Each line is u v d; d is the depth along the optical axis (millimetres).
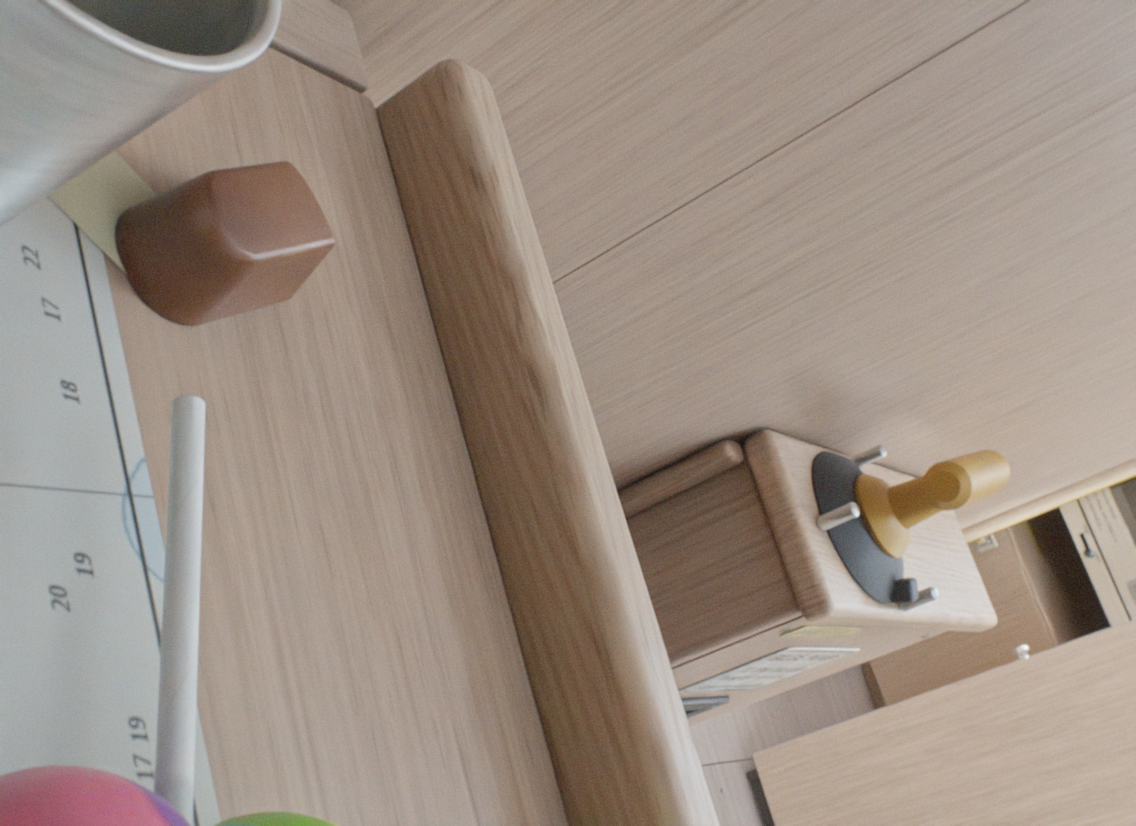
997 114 402
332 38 267
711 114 357
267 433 200
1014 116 406
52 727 149
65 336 175
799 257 457
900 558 650
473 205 251
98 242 187
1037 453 816
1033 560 2578
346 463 212
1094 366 677
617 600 223
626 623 222
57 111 129
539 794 216
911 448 725
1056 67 385
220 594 178
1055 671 1823
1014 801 1828
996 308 558
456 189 254
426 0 284
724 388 556
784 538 600
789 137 380
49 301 176
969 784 1866
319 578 195
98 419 174
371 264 243
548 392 236
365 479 214
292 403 208
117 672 159
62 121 131
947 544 766
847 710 2501
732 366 535
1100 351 656
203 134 219
